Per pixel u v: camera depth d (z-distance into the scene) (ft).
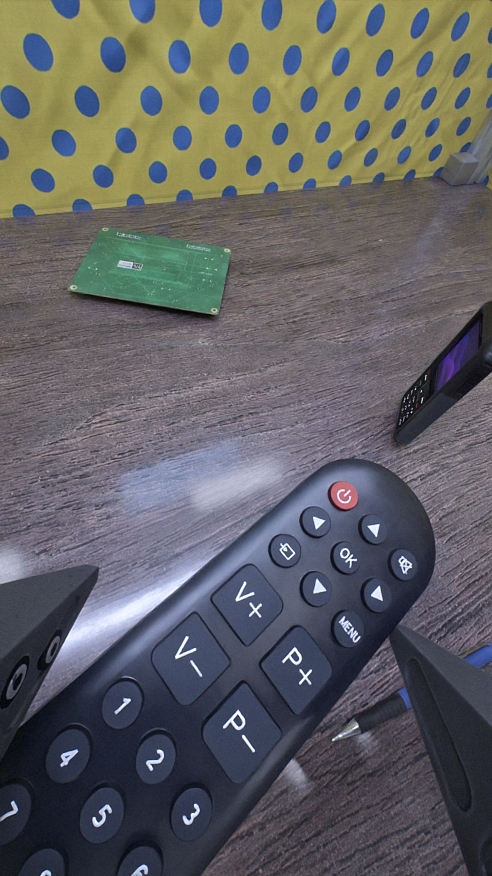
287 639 0.305
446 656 0.303
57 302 1.180
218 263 1.323
